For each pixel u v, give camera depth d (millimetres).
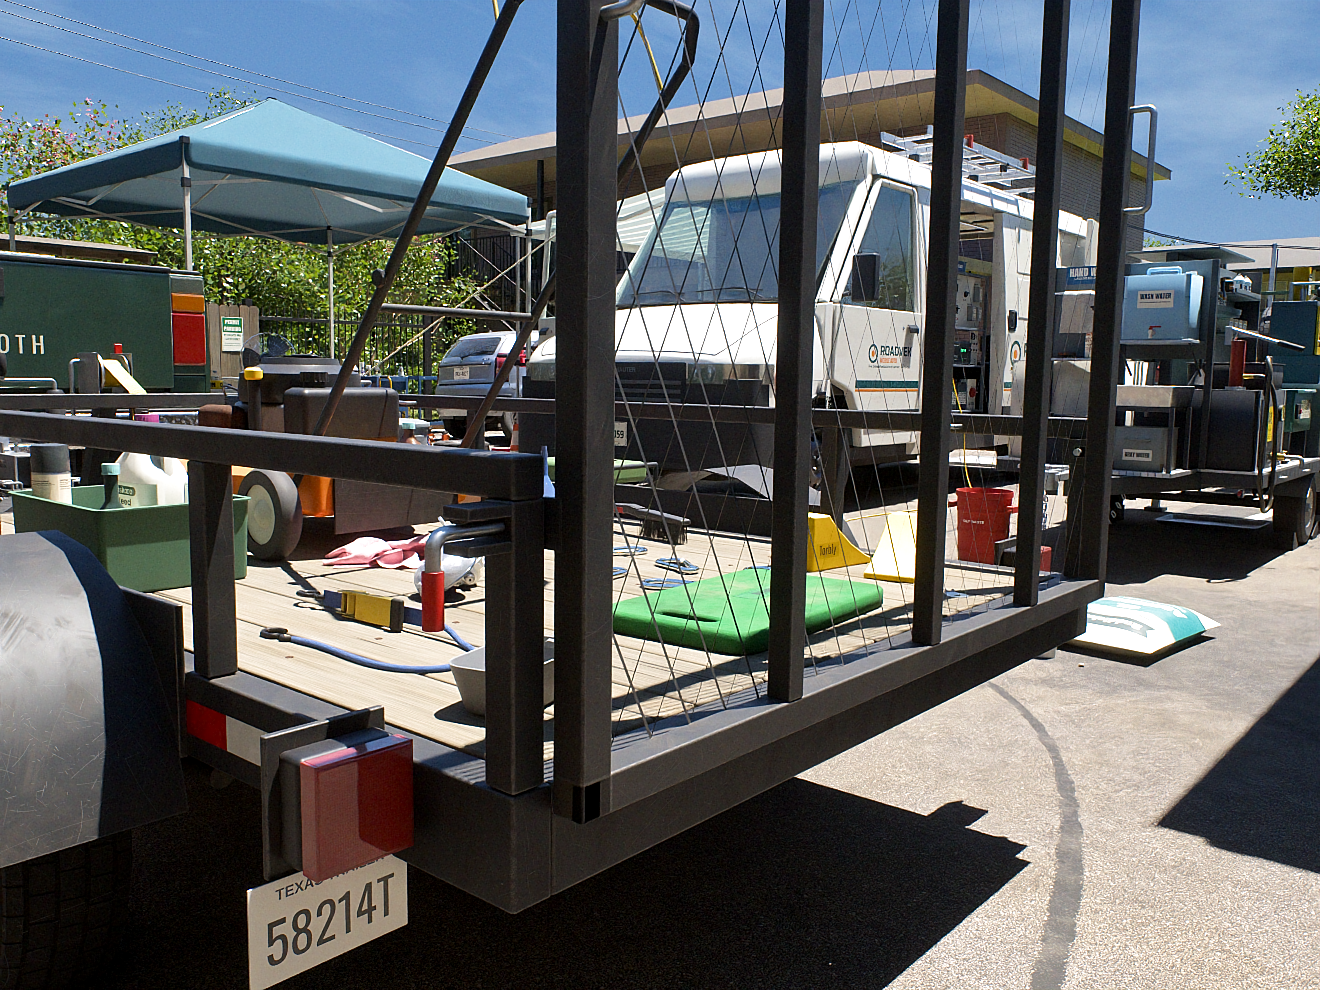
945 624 1704
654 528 2541
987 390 9687
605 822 1084
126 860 1408
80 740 1307
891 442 7659
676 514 2812
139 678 1389
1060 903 1908
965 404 9001
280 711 1238
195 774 1482
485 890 1019
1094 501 2033
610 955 1717
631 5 901
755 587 1807
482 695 1192
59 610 1390
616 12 913
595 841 1074
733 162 7997
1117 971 1690
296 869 1003
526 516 968
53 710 1303
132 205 9539
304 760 990
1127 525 6940
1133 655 3569
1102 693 3196
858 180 7374
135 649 1406
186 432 1335
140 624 1432
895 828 2217
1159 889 1966
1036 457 1765
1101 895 1940
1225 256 6044
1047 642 1983
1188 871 2040
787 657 1242
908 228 8025
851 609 1718
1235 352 5186
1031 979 1665
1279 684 3317
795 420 1211
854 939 1776
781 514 1233
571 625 982
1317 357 6158
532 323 2297
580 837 1057
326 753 1008
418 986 1623
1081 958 1727
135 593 1438
